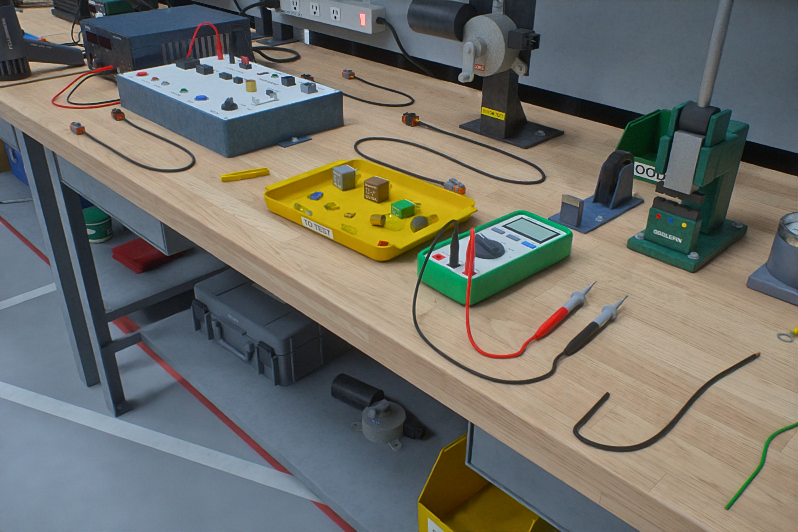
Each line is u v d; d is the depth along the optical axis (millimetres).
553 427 626
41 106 1402
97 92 1487
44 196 1727
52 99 1429
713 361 710
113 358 1880
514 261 810
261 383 1712
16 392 1984
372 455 1510
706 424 631
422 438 1555
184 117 1232
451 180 1046
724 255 899
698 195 835
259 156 1180
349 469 1475
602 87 1266
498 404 655
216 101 1232
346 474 1463
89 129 1288
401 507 1390
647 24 1169
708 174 817
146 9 1875
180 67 1419
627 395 664
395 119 1350
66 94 1473
